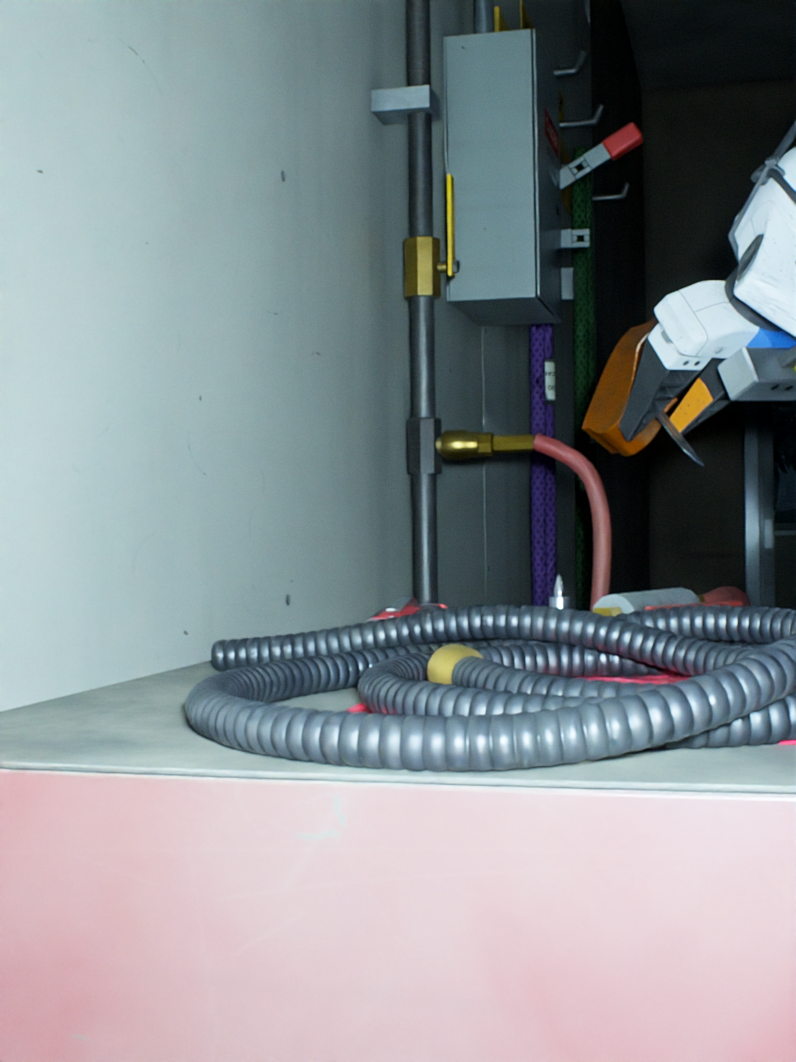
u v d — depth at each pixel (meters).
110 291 0.723
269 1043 0.364
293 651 0.606
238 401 0.907
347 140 1.167
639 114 4.773
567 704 0.391
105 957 0.375
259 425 0.946
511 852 0.348
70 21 0.680
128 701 0.519
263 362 0.955
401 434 1.341
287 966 0.363
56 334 0.665
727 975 0.335
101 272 0.713
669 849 0.339
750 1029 0.334
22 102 0.634
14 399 0.625
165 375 0.792
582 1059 0.344
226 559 0.882
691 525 4.857
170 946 0.371
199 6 0.846
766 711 0.384
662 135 4.877
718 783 0.336
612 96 3.721
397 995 0.356
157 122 0.783
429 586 1.245
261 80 0.957
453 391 1.587
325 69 1.107
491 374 1.830
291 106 1.021
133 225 0.751
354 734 0.359
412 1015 0.355
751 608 0.548
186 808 0.369
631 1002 0.341
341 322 1.144
